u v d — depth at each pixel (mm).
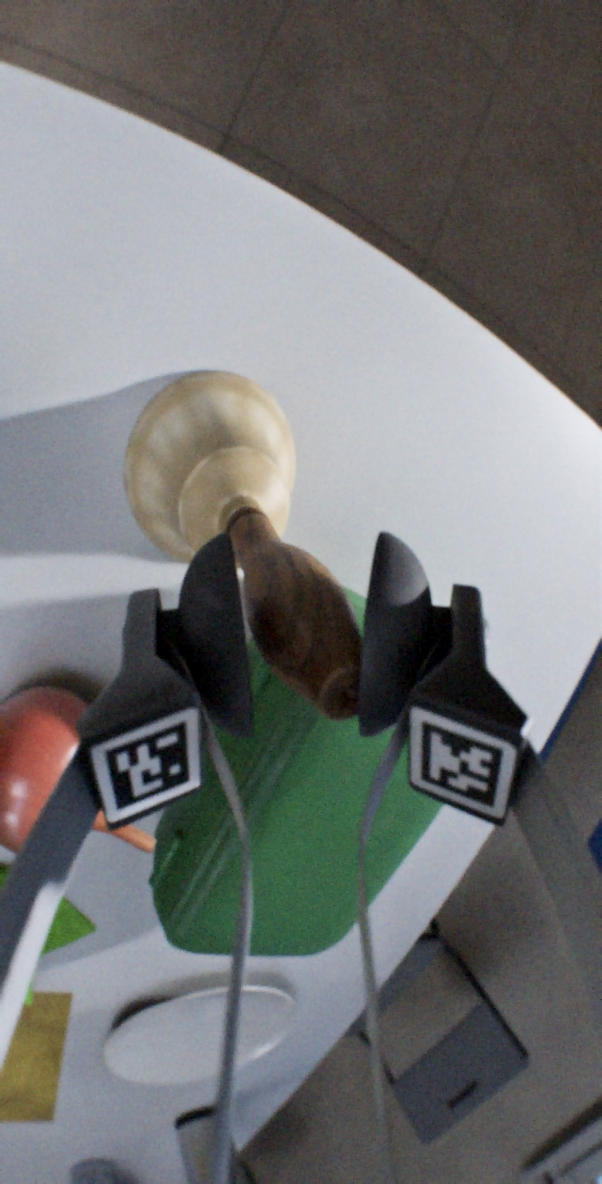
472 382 275
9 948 53
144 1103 496
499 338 1094
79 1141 501
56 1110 443
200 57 664
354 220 880
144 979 380
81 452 215
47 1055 382
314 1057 587
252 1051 479
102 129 164
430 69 791
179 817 279
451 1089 1038
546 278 1073
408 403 266
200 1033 444
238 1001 52
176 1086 498
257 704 244
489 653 367
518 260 1030
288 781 235
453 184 910
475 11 757
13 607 228
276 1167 1996
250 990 414
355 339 242
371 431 265
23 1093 400
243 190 195
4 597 225
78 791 75
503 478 309
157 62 644
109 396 210
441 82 809
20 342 186
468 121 860
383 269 232
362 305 236
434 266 972
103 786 78
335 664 108
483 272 1014
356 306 235
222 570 101
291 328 228
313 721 226
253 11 653
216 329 216
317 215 211
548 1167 971
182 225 193
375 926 473
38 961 329
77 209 174
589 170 992
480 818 87
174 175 182
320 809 251
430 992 1573
